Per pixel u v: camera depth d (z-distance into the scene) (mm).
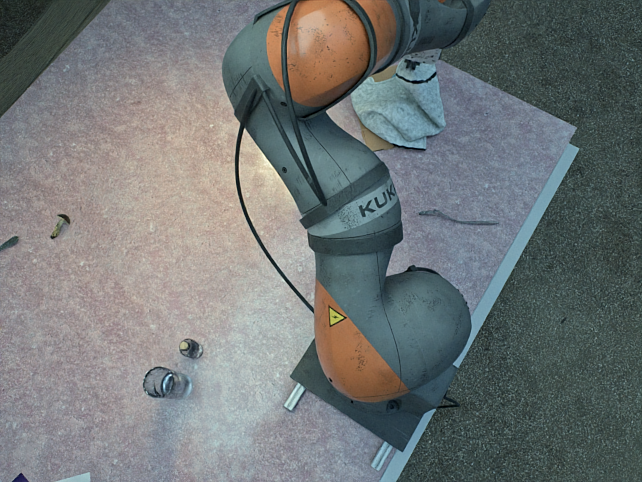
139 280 1230
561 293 1912
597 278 1926
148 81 1404
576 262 1947
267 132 678
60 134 1359
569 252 1960
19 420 1137
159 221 1276
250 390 1146
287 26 558
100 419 1134
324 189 660
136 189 1305
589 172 2061
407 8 724
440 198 1279
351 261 682
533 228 1252
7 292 1228
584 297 1905
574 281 1925
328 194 659
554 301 1903
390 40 654
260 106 652
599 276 1928
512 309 1897
